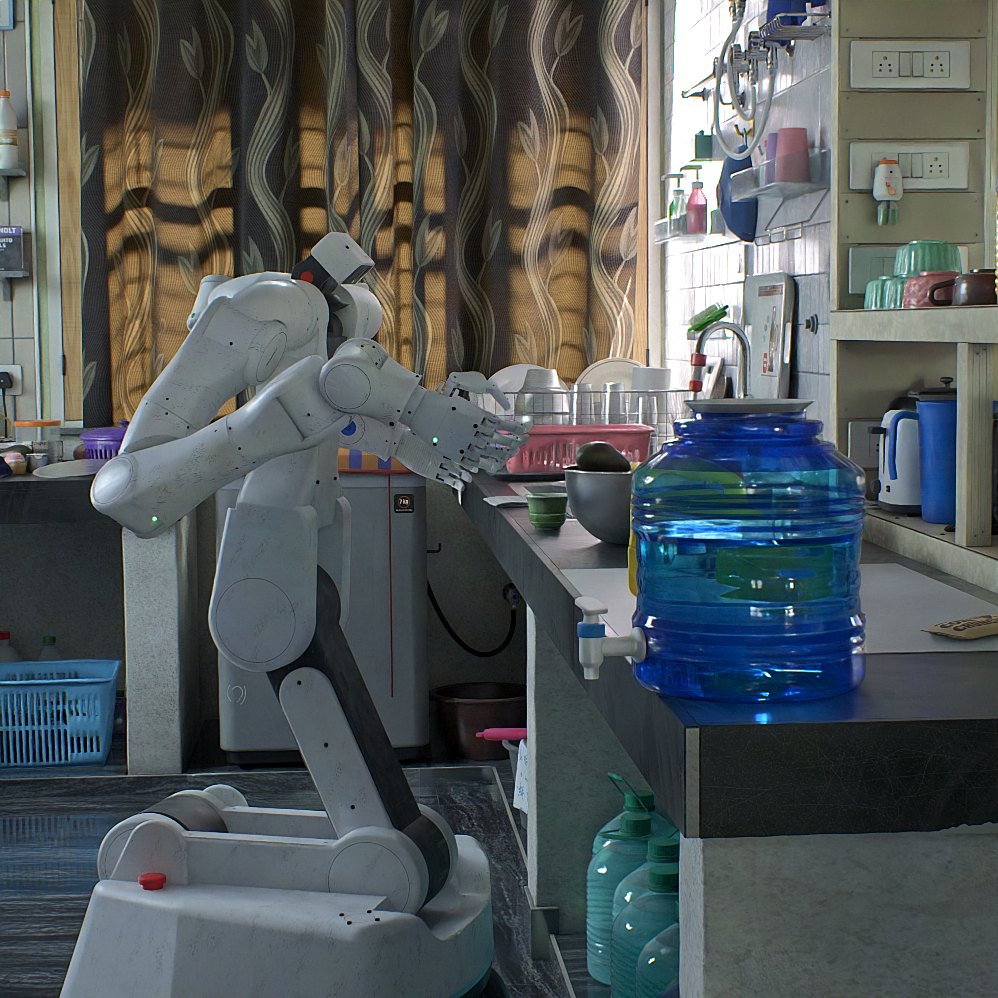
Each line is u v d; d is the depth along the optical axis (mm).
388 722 5318
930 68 3722
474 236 5906
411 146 5875
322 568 3107
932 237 3759
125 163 5787
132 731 5277
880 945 2040
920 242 3564
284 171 5769
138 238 5821
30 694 5610
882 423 3549
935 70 3724
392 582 5288
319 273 2955
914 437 3456
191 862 3040
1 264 5790
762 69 4576
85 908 4234
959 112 3743
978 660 2294
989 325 2873
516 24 5776
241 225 5827
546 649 3820
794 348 4297
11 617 5941
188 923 2906
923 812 1960
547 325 5908
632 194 5857
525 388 5479
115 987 2969
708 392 5105
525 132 5800
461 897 3153
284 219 5781
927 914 2041
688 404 2105
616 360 5751
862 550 3415
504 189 5824
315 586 2993
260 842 3010
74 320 5881
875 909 2036
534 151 5820
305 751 3013
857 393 3772
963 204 3758
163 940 2925
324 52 5810
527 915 3924
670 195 5871
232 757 5316
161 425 2735
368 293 3166
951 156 3739
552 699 3829
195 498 2693
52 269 5862
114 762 5424
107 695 5349
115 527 5943
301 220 5849
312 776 3014
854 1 3710
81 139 5713
